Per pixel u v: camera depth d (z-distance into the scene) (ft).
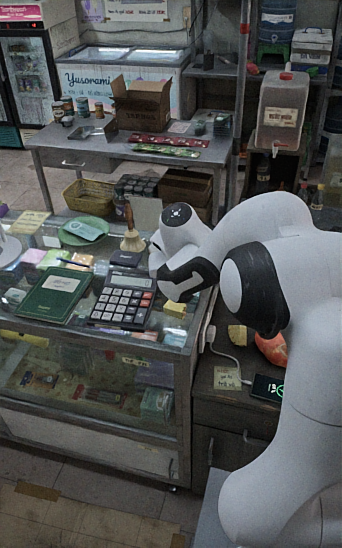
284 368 3.821
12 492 5.427
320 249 1.610
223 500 1.845
